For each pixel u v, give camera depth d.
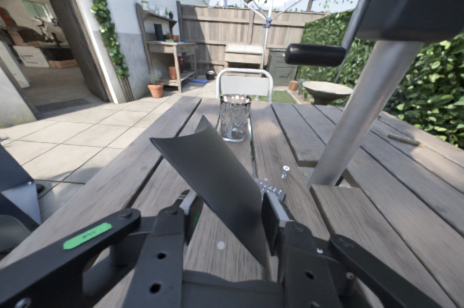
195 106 0.572
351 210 0.237
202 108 0.554
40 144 1.518
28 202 0.936
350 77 2.260
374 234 0.208
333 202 0.248
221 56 4.636
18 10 6.167
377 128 0.494
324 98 1.425
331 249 0.066
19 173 1.010
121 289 0.150
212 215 0.218
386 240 0.203
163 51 2.802
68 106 2.304
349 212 0.234
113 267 0.064
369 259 0.059
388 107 1.646
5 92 1.648
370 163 0.339
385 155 0.368
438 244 0.202
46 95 2.655
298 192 0.261
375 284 0.050
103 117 2.078
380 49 0.188
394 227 0.221
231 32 4.299
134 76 2.574
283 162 0.325
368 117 0.219
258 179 0.270
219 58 4.668
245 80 1.096
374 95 0.204
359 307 0.060
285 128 0.458
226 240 0.192
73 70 4.452
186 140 0.094
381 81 0.195
